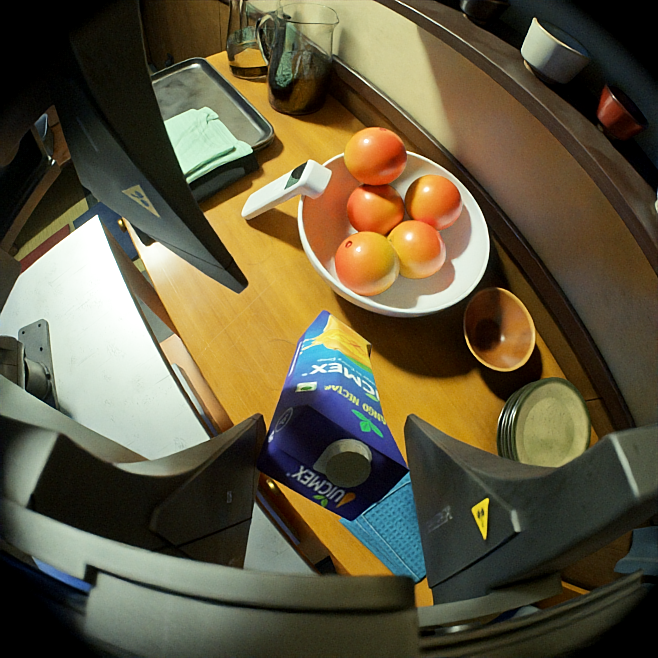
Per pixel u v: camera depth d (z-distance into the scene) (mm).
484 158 439
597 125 216
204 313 472
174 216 88
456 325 518
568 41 192
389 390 479
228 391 450
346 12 427
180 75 576
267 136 536
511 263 516
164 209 87
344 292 408
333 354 186
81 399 431
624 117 179
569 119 208
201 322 468
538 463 430
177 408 453
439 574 90
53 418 87
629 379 399
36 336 431
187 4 806
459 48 228
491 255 546
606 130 208
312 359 183
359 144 406
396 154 409
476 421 484
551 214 398
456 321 520
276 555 418
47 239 1256
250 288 490
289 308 490
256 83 608
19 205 81
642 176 211
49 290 463
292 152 563
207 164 484
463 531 76
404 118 500
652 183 213
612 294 371
